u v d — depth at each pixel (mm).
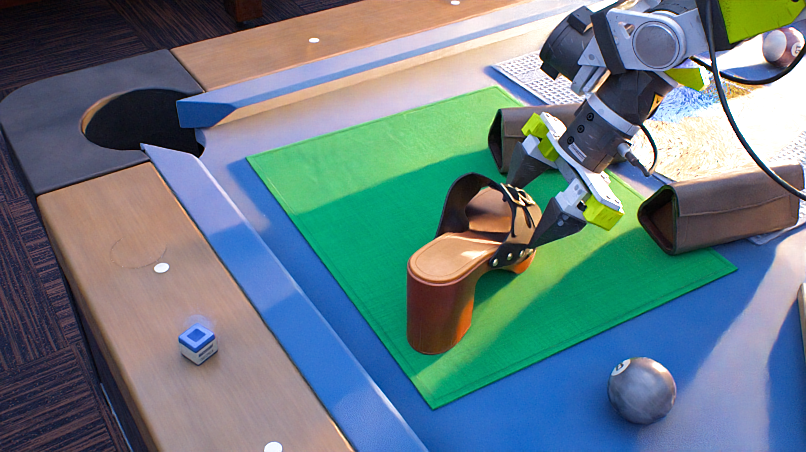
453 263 737
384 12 1260
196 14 3104
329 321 810
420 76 1194
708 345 791
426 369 759
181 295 774
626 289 846
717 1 661
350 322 809
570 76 801
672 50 701
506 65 1216
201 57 1141
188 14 3103
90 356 1301
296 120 1097
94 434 1621
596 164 804
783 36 1192
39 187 900
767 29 650
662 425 717
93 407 1672
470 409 728
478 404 733
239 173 1002
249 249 828
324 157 1025
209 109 1055
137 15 3091
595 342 792
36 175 917
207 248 827
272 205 953
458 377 752
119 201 886
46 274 1978
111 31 2985
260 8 2952
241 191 974
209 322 748
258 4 2939
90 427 1634
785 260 889
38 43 2906
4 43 2903
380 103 1134
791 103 1139
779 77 675
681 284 853
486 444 700
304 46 1170
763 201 877
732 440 706
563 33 789
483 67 1218
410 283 736
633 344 791
